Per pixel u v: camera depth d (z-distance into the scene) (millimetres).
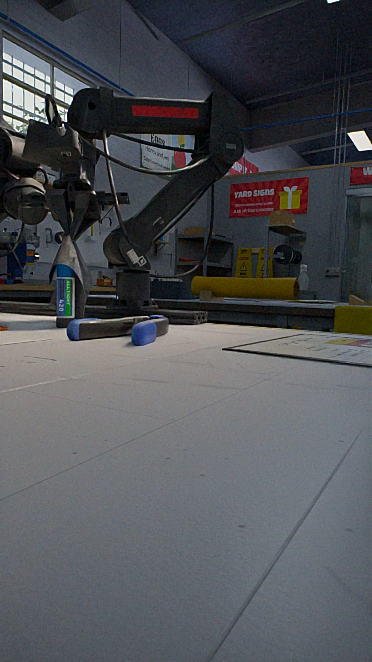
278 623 87
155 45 5760
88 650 79
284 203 6592
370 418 231
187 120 811
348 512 132
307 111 7904
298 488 147
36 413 222
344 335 668
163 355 421
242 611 90
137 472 156
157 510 130
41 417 216
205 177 835
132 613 89
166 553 109
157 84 5859
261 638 83
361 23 5768
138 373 331
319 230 6382
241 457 172
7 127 846
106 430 199
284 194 6583
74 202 715
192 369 354
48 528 118
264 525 123
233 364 383
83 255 4905
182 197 821
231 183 6997
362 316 1773
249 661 78
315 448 185
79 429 200
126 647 80
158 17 5551
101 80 4974
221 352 452
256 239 6857
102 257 5168
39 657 78
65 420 212
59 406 236
